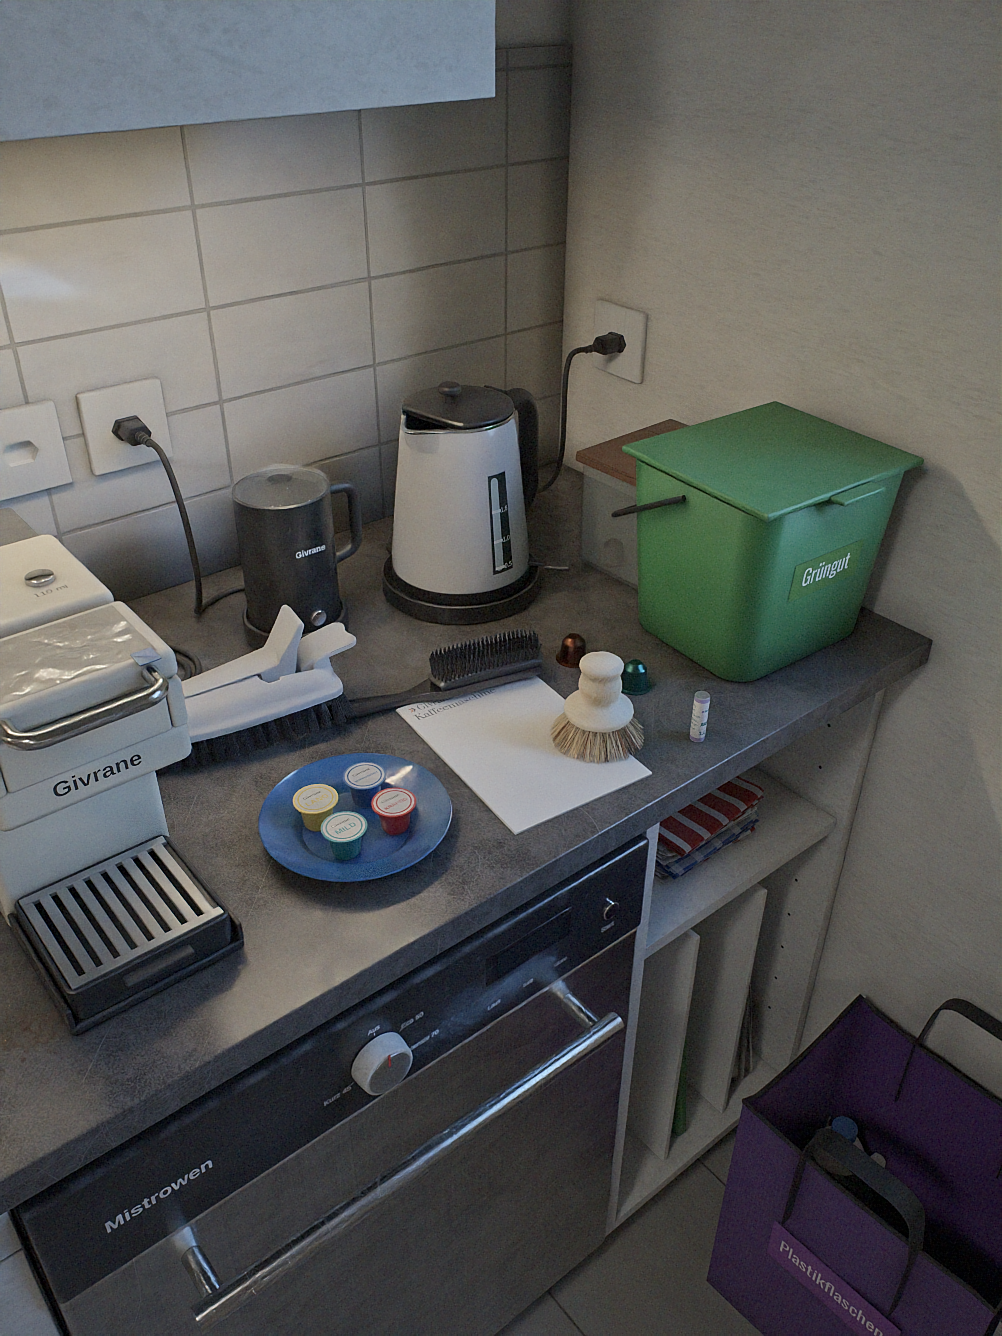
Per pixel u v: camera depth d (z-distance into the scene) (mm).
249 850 909
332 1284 1042
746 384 1269
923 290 1062
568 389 1513
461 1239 1174
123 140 1027
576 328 1458
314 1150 925
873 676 1136
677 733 1047
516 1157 1172
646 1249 1547
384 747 1025
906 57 997
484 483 1145
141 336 1118
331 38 764
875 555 1135
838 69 1051
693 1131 1568
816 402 1203
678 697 1097
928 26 972
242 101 744
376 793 938
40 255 1024
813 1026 1581
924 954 1364
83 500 1155
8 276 1015
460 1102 1045
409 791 921
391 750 1021
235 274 1153
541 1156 1210
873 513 1088
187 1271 865
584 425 1513
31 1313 798
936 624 1182
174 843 855
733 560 1036
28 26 647
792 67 1087
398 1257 1102
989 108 956
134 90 699
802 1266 1312
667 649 1170
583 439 1525
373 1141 978
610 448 1263
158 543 1233
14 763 659
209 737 979
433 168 1246
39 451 1094
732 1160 1351
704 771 1000
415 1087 983
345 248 1220
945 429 1095
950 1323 1157
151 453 1171
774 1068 1655
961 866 1271
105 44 677
